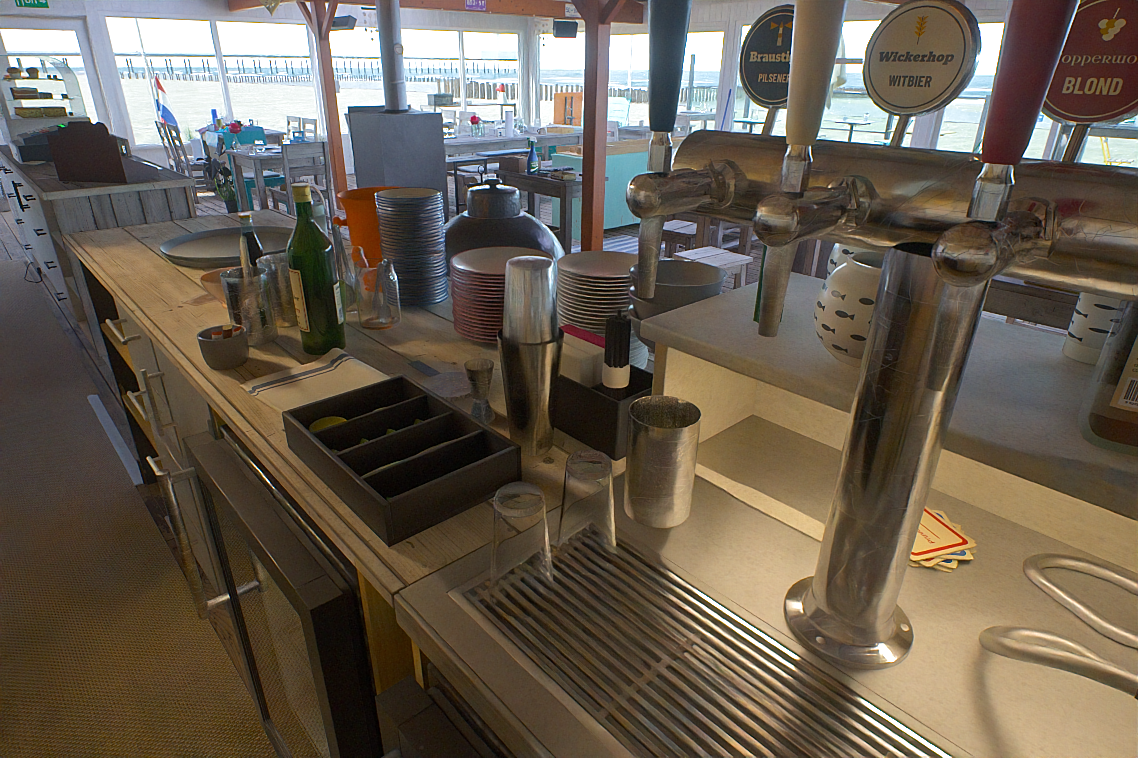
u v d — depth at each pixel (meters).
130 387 2.430
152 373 1.653
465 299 1.297
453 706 0.731
